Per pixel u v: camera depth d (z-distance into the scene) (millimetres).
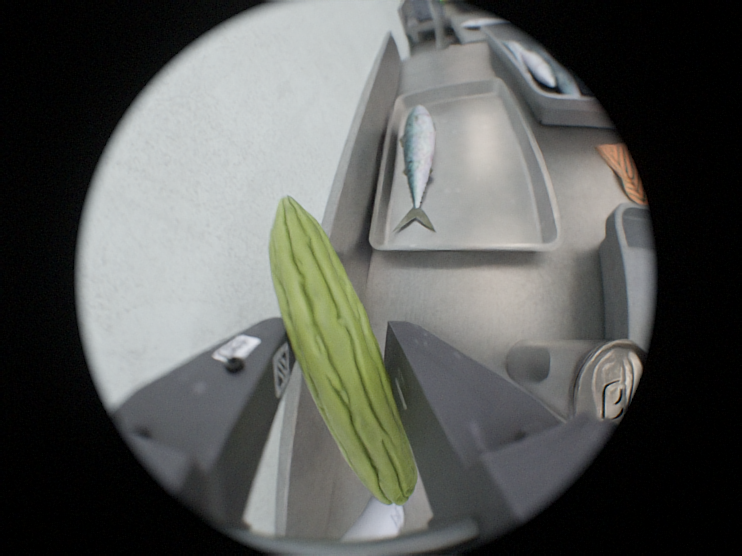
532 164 220
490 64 335
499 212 247
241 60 107
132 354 72
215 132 109
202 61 80
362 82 310
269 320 82
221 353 53
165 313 94
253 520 121
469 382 50
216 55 86
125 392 64
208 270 121
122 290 70
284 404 188
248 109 129
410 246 257
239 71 109
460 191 283
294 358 89
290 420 174
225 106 110
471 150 292
